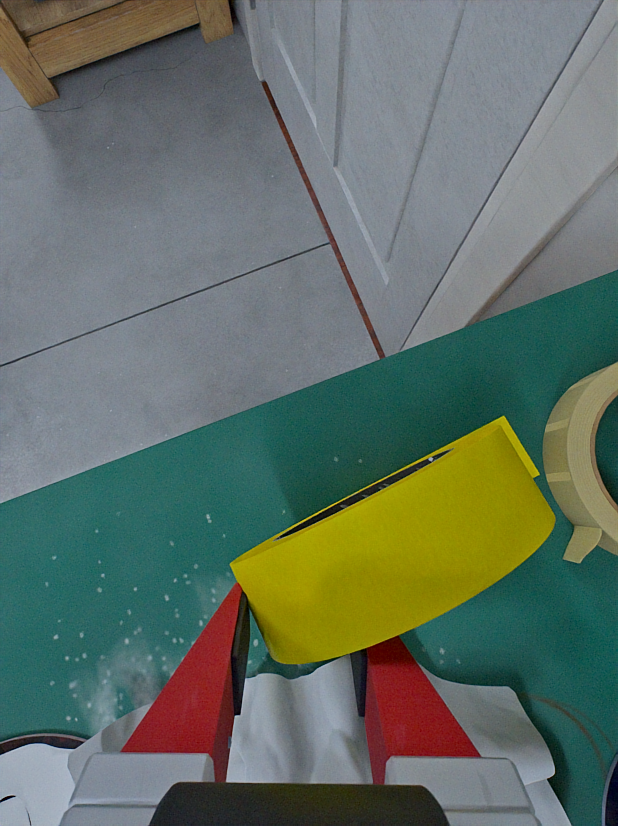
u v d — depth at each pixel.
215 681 0.126
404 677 0.127
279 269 1.203
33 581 0.247
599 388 0.224
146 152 1.295
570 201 0.354
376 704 0.121
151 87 1.335
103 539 0.249
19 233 1.271
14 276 1.247
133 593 0.242
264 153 1.271
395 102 0.610
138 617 0.240
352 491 0.245
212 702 0.120
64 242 1.257
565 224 0.388
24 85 1.279
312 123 1.008
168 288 1.212
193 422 1.140
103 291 1.222
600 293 0.257
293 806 0.068
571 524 0.235
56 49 1.224
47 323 1.215
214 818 0.066
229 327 1.181
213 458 0.253
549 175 0.365
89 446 1.145
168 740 0.111
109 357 1.186
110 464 0.256
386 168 0.718
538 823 0.081
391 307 0.938
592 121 0.309
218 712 0.117
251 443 0.253
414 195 0.673
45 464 1.143
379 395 0.254
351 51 0.685
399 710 0.117
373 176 0.783
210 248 1.226
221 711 0.120
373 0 0.568
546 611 0.229
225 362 1.164
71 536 0.250
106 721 0.232
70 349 1.197
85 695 0.235
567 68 0.330
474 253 0.519
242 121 1.294
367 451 0.249
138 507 0.251
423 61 0.511
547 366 0.251
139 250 1.238
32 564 0.249
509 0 0.358
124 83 1.343
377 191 0.790
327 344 1.157
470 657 0.227
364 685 0.139
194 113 1.309
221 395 1.149
